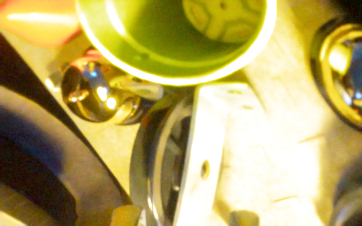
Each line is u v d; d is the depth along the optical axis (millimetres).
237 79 169
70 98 202
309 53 119
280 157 185
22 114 423
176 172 165
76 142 504
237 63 93
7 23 182
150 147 154
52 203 490
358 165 144
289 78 144
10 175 416
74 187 558
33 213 348
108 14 123
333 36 90
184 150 165
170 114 144
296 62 133
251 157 202
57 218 500
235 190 229
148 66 126
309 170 175
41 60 265
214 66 110
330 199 174
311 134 158
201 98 154
